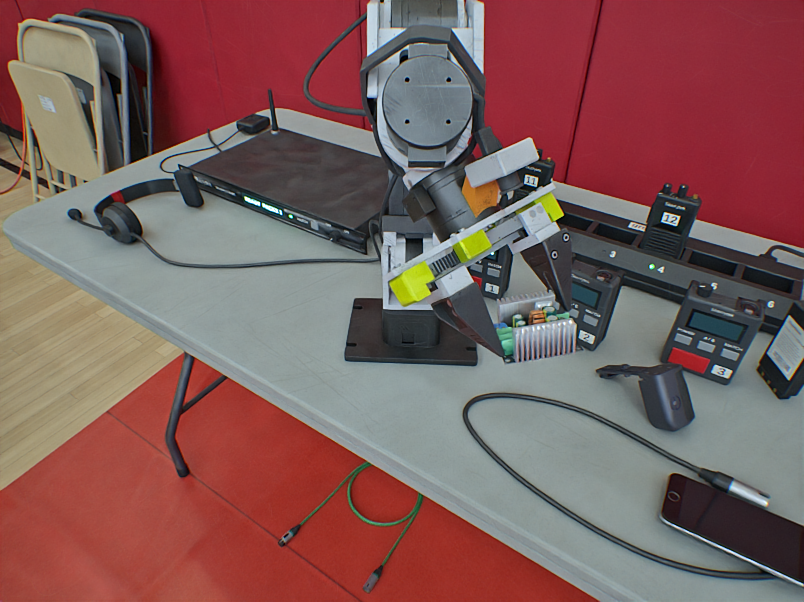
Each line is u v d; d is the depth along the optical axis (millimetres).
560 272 432
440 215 414
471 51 383
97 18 2045
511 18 1219
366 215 965
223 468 1472
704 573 520
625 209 1068
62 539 1320
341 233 950
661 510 556
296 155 1161
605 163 1267
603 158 1264
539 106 1286
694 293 675
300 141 1218
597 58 1161
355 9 1431
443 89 339
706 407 683
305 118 1446
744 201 1142
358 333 777
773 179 1092
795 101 1008
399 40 353
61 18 1963
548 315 422
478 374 728
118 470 1468
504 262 801
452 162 395
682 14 1037
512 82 1293
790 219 1111
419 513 1370
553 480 604
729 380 703
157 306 840
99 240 986
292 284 883
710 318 670
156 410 1628
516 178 376
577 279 715
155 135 2274
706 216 1201
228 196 1087
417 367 738
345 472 1462
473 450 635
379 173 1094
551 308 425
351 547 1302
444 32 348
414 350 750
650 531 558
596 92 1197
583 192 1122
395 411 680
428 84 339
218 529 1338
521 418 671
